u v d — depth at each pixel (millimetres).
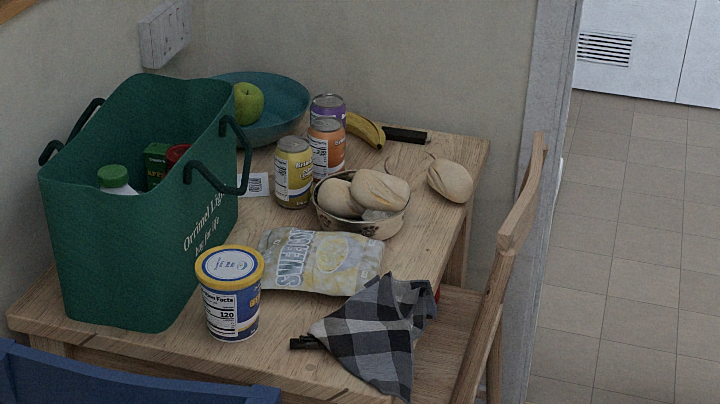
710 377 2490
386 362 1399
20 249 1522
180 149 1565
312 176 1712
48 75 1515
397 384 1370
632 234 3013
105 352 1516
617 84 3767
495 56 1896
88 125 1479
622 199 3177
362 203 1626
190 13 1880
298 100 1963
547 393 2429
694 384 2467
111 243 1370
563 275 2832
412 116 2011
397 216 1637
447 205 1750
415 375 1803
